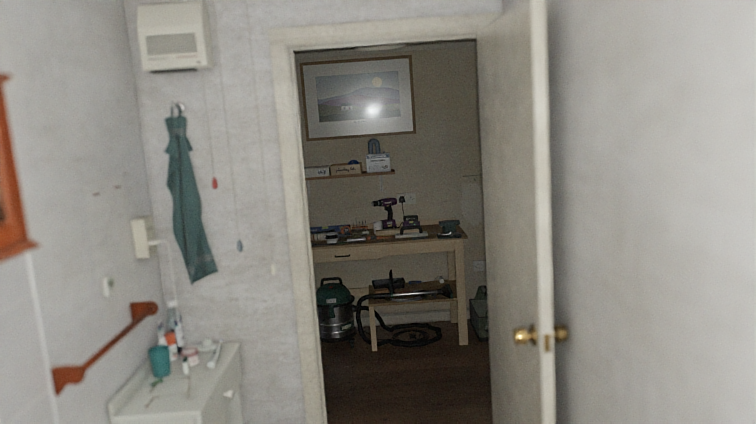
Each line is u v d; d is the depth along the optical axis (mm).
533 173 1627
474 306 4794
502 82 1907
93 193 1899
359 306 4387
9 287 1424
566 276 1710
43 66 1659
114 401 1900
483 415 3339
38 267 1566
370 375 3957
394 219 4594
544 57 1551
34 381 1497
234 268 2422
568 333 1730
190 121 2325
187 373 2179
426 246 4231
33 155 1580
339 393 3731
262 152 2347
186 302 2443
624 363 1334
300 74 4538
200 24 2161
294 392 2512
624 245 1287
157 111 2317
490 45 2041
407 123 4616
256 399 2516
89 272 1836
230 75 2298
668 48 1039
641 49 1142
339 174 4487
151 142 2336
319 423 2524
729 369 923
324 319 4418
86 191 1854
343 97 4577
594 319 1505
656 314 1158
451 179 4706
